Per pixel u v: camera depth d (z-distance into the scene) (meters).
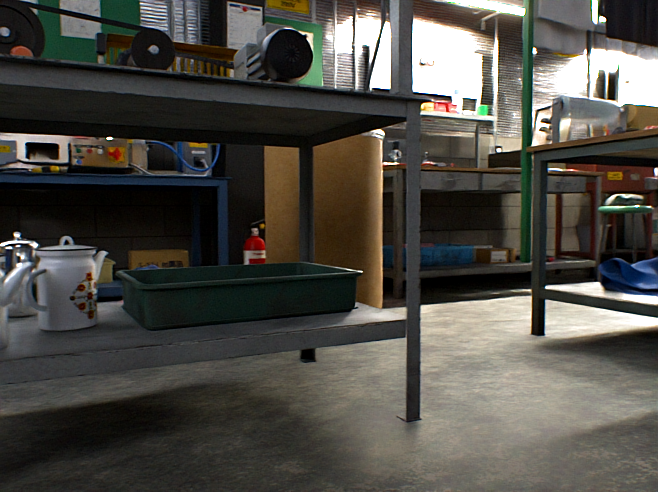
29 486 1.091
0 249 1.449
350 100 1.313
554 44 2.525
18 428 1.391
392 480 1.106
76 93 1.281
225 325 1.350
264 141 1.929
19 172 2.539
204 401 1.585
